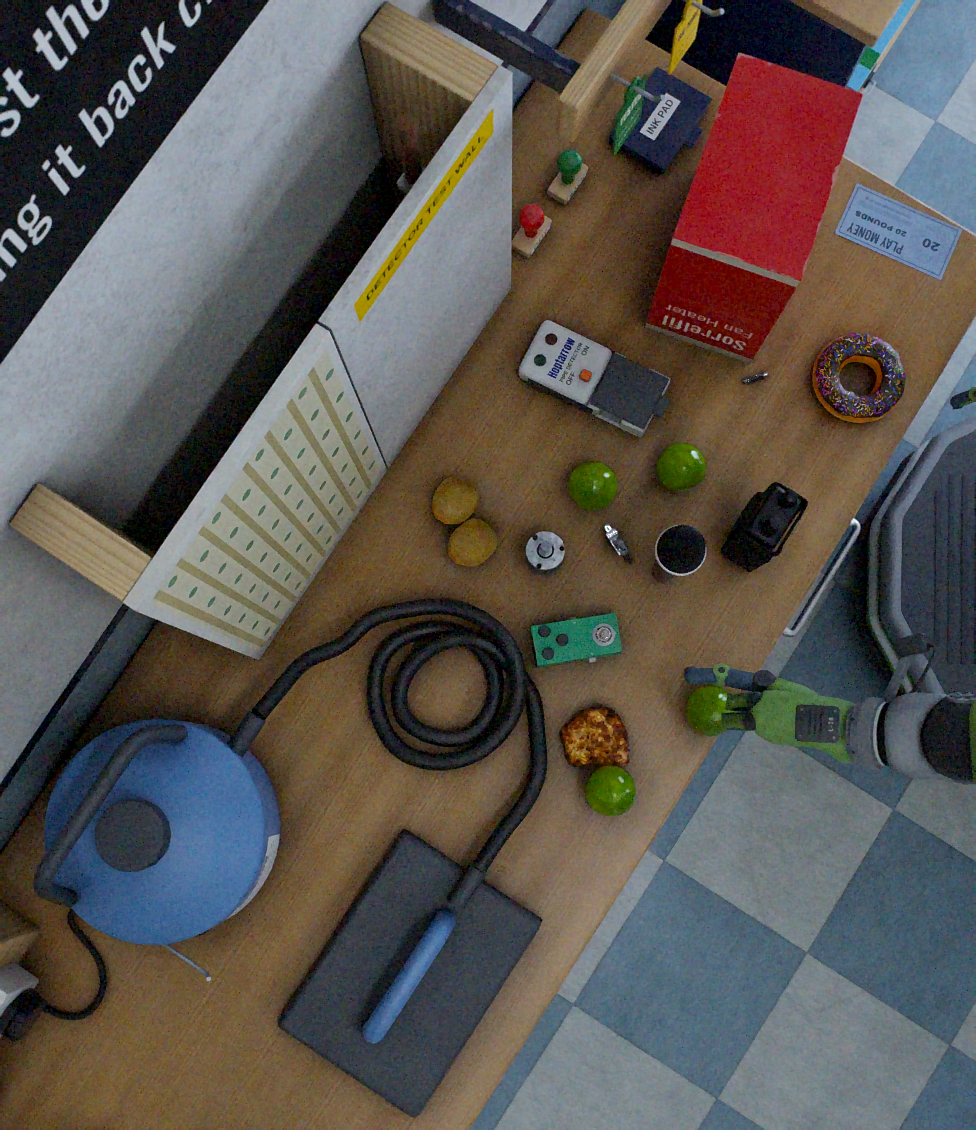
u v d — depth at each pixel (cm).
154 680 136.6
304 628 137.1
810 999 213.2
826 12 153.8
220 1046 130.9
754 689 117.5
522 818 130.7
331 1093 130.1
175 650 137.0
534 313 141.8
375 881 130.9
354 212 119.9
